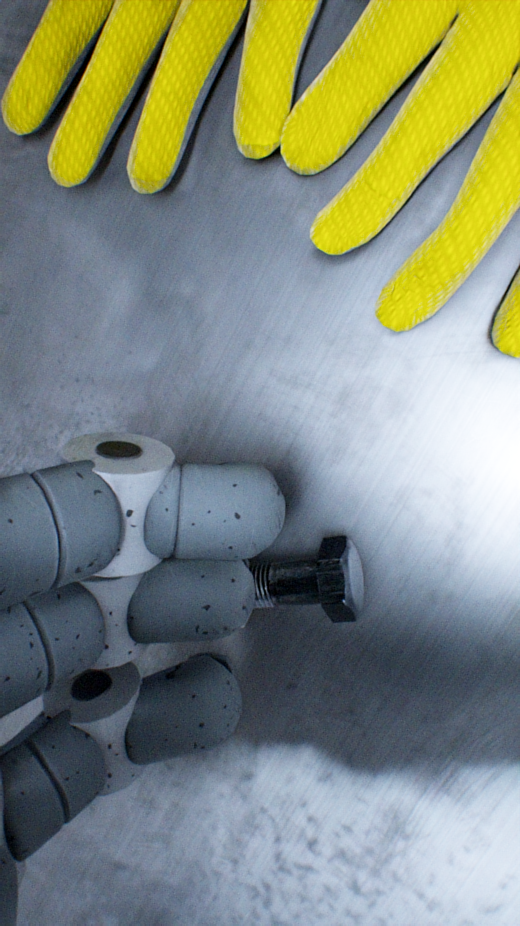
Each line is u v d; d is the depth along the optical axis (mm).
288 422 213
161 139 208
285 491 214
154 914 232
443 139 182
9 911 126
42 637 141
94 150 222
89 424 238
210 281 222
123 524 135
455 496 196
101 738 158
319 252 209
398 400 201
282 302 213
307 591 192
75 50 225
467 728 196
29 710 249
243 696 220
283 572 196
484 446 193
